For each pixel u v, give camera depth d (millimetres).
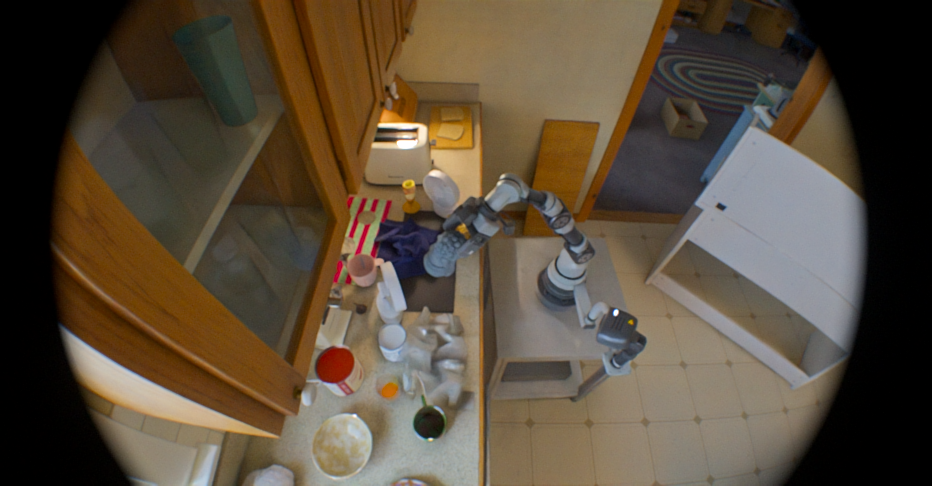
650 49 1527
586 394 1658
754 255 1581
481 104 1794
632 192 2724
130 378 249
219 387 339
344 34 606
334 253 619
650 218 2559
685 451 1626
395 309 973
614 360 837
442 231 1286
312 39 485
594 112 1832
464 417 914
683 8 4750
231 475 765
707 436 1665
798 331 2008
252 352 369
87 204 176
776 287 1574
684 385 1832
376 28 811
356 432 872
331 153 638
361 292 1131
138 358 237
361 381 950
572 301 1262
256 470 784
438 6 1451
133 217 214
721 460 1587
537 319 1266
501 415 1747
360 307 1066
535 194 812
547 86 1730
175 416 420
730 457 1592
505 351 1193
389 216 1328
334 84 576
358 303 1108
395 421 904
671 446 1644
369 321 1072
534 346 1205
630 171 2873
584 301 1152
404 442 873
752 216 1497
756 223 1500
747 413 1723
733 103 3646
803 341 1965
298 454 844
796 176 1265
